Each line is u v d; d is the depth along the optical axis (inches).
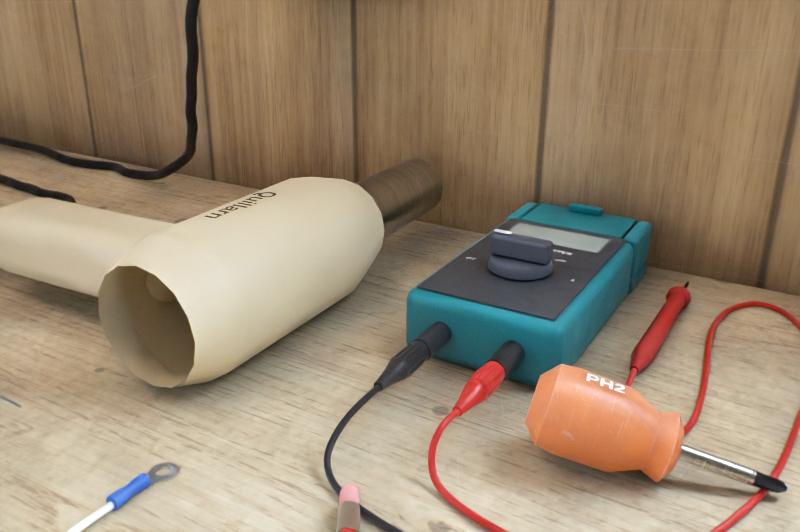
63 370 14.52
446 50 20.25
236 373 14.47
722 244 18.42
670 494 11.44
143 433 12.73
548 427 11.34
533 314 13.70
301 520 10.88
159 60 25.30
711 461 11.38
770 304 17.08
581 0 18.17
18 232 16.20
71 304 17.07
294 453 12.27
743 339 15.83
